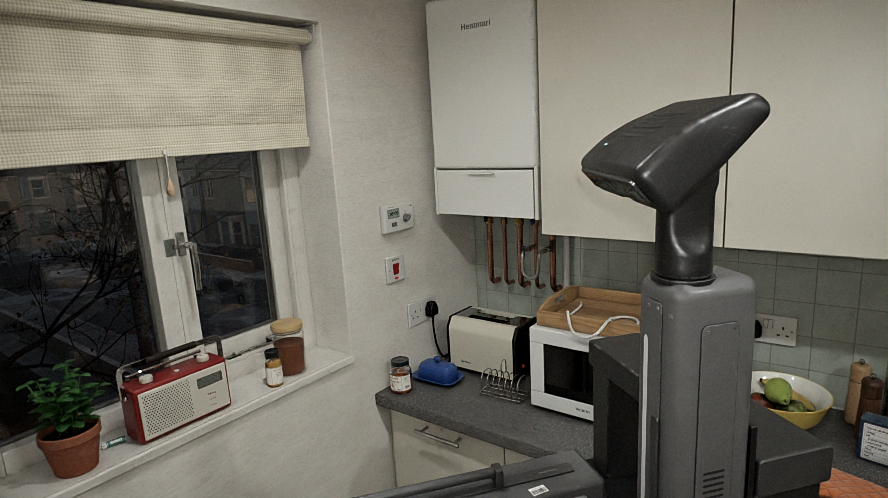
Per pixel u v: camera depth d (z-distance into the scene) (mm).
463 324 1941
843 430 1475
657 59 1386
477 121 1782
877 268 1464
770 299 1633
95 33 1168
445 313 2122
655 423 646
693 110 550
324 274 1749
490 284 2229
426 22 1827
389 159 1811
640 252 1838
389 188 1822
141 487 1257
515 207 1761
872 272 1472
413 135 1894
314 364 1683
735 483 658
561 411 1625
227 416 1403
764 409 776
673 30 1351
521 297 2153
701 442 632
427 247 2003
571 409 1603
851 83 1166
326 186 1662
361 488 1832
